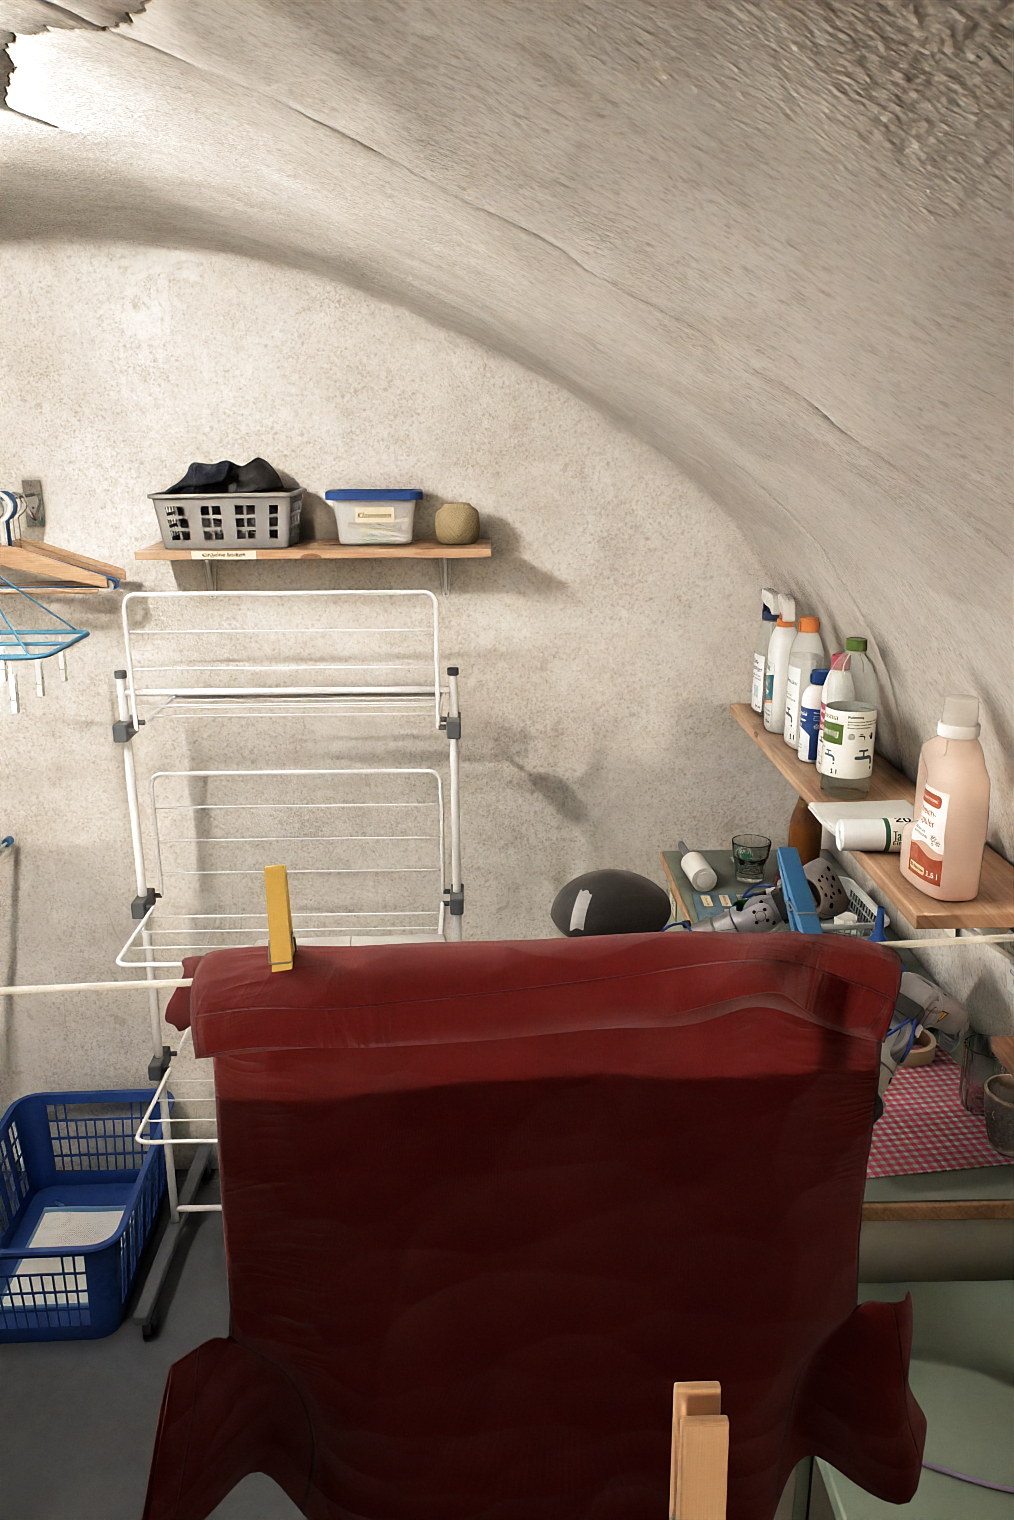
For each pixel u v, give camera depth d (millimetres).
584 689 2683
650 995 552
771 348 817
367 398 2493
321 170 1079
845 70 344
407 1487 657
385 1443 646
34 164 1651
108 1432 2232
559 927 1396
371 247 1554
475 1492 668
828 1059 608
